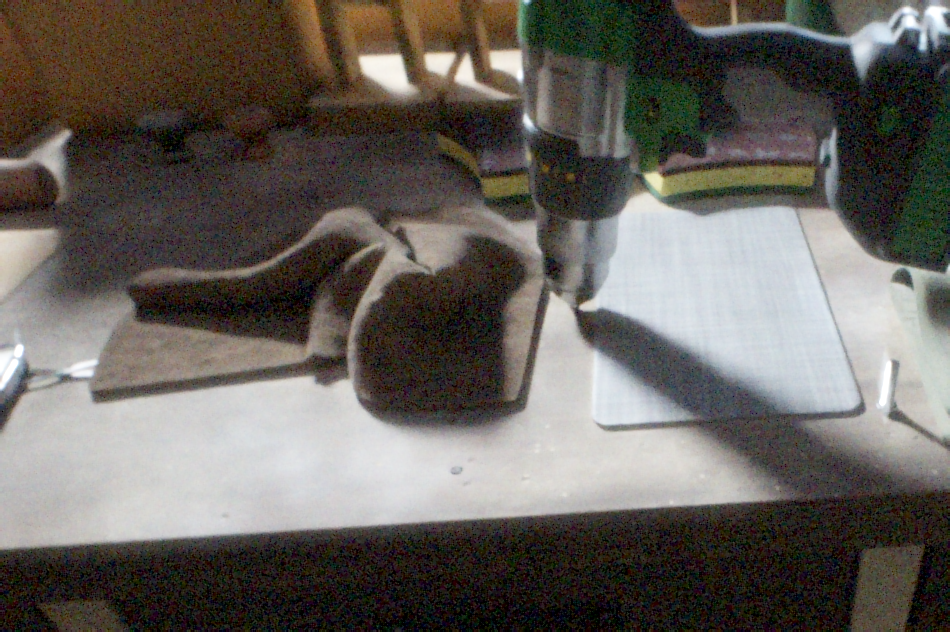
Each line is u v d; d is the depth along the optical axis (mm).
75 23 655
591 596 469
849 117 385
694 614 487
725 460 392
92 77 682
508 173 586
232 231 576
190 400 433
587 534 376
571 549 382
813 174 600
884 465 387
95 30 659
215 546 364
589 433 408
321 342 449
